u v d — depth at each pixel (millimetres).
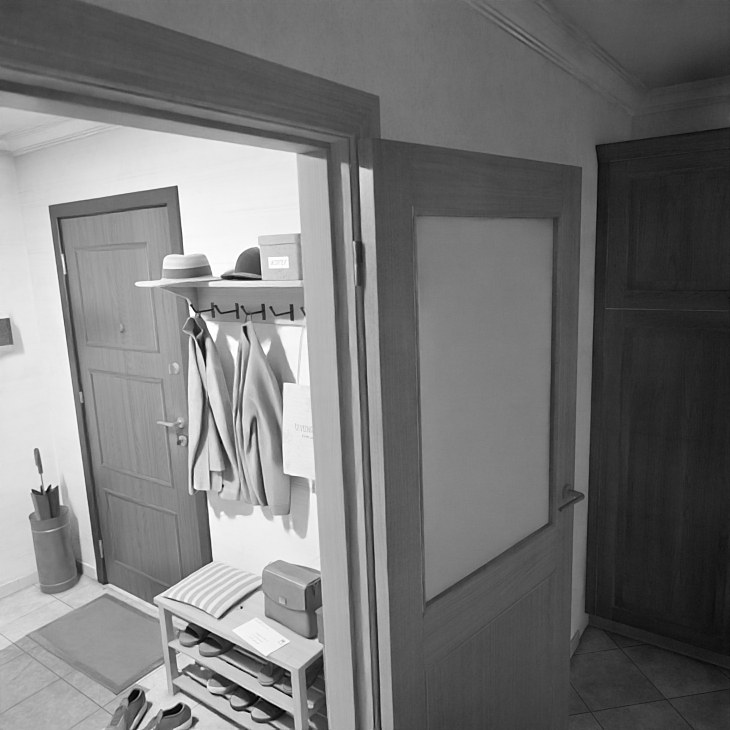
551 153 2089
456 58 1503
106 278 3004
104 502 3400
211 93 894
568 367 1791
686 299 2423
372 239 1188
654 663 2688
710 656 2673
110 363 3116
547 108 2027
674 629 2675
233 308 2473
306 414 2209
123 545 3359
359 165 1182
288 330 2338
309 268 1277
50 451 3617
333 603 1410
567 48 2033
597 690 2540
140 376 2972
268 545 2629
